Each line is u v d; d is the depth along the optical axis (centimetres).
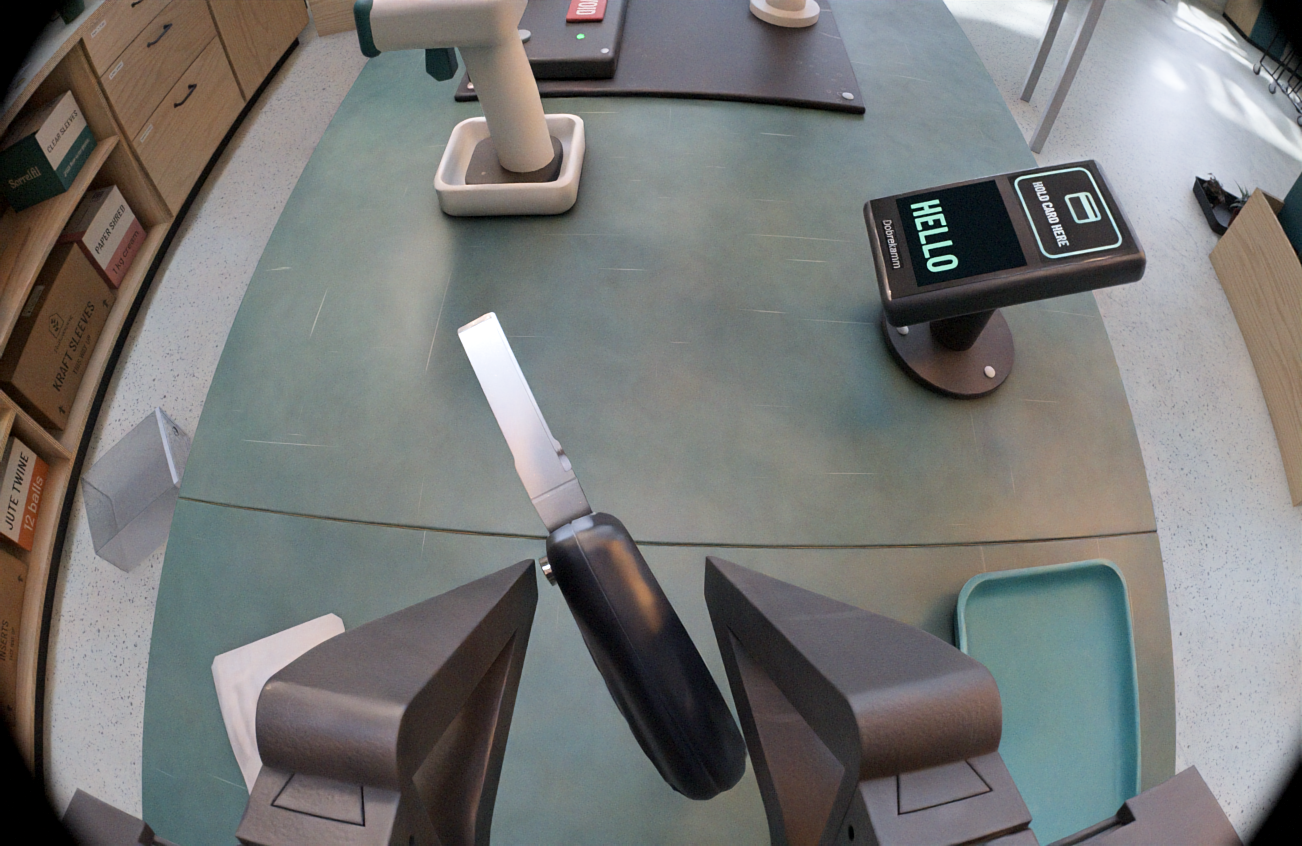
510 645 11.9
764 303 42.3
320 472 36.2
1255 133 238.5
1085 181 30.6
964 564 34.3
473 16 31.9
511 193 43.3
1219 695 105.8
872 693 7.0
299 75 208.2
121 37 108.4
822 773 9.7
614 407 38.6
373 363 39.7
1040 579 32.6
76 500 124.4
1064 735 28.8
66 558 116.4
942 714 6.7
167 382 142.3
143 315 153.1
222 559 33.2
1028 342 41.6
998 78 213.0
